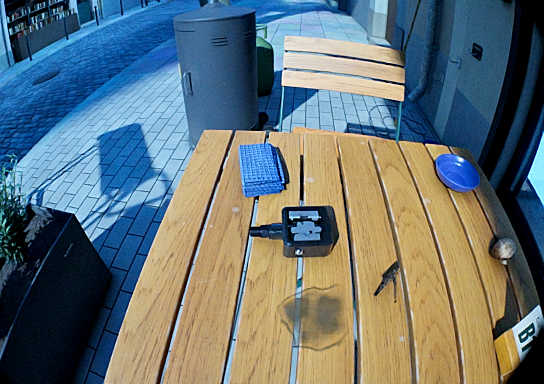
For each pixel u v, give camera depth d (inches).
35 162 72.40
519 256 12.23
